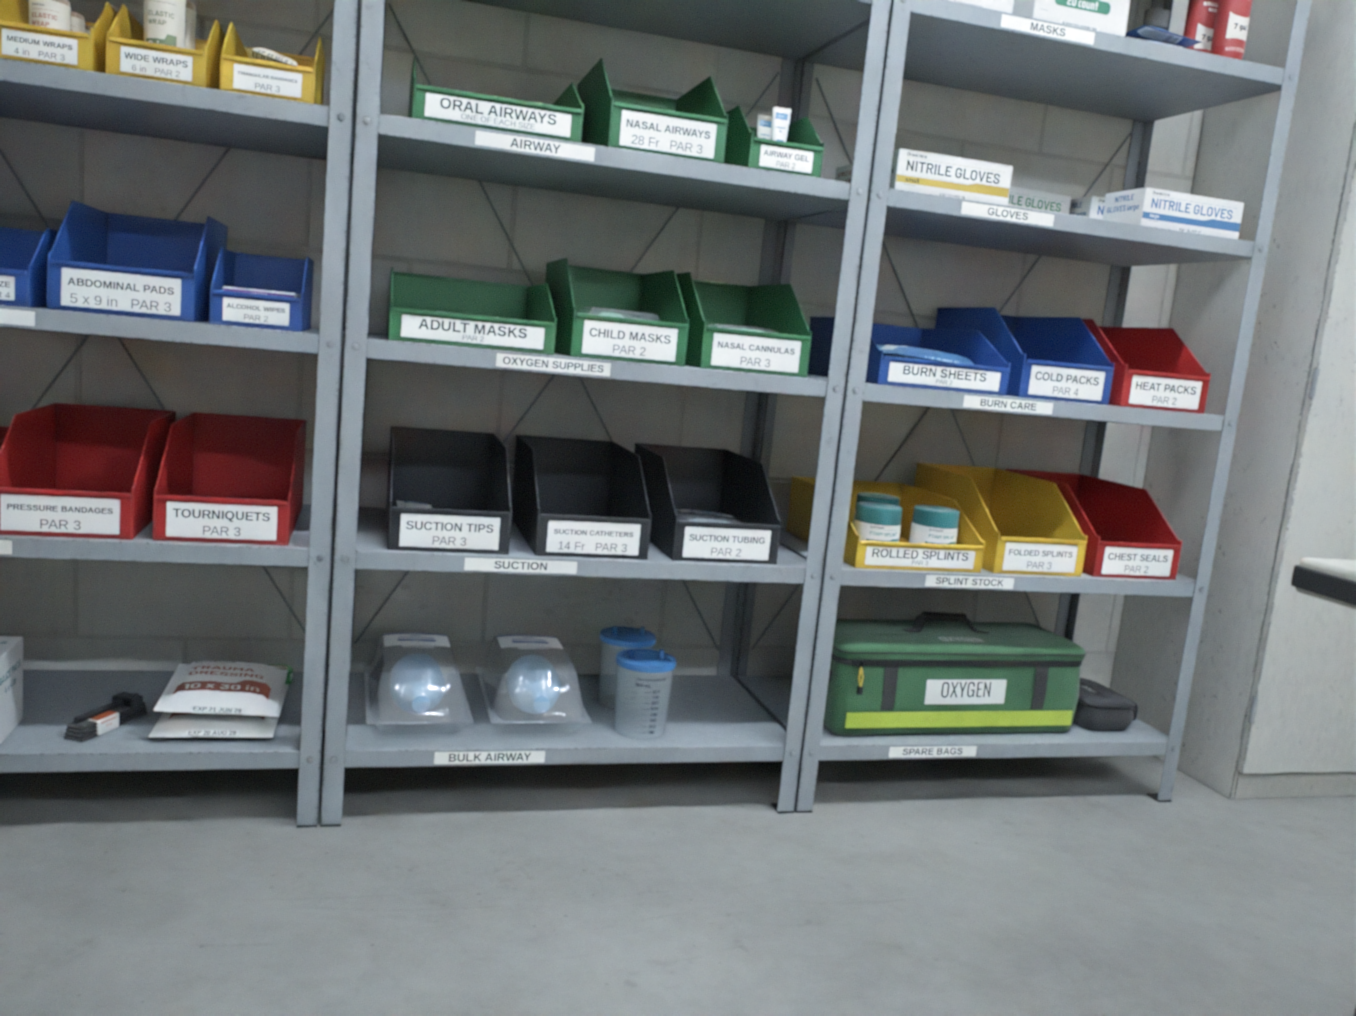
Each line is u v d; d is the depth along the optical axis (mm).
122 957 1478
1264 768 2429
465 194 2215
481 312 2202
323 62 1907
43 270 1723
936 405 2083
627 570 1975
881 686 2199
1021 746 2272
